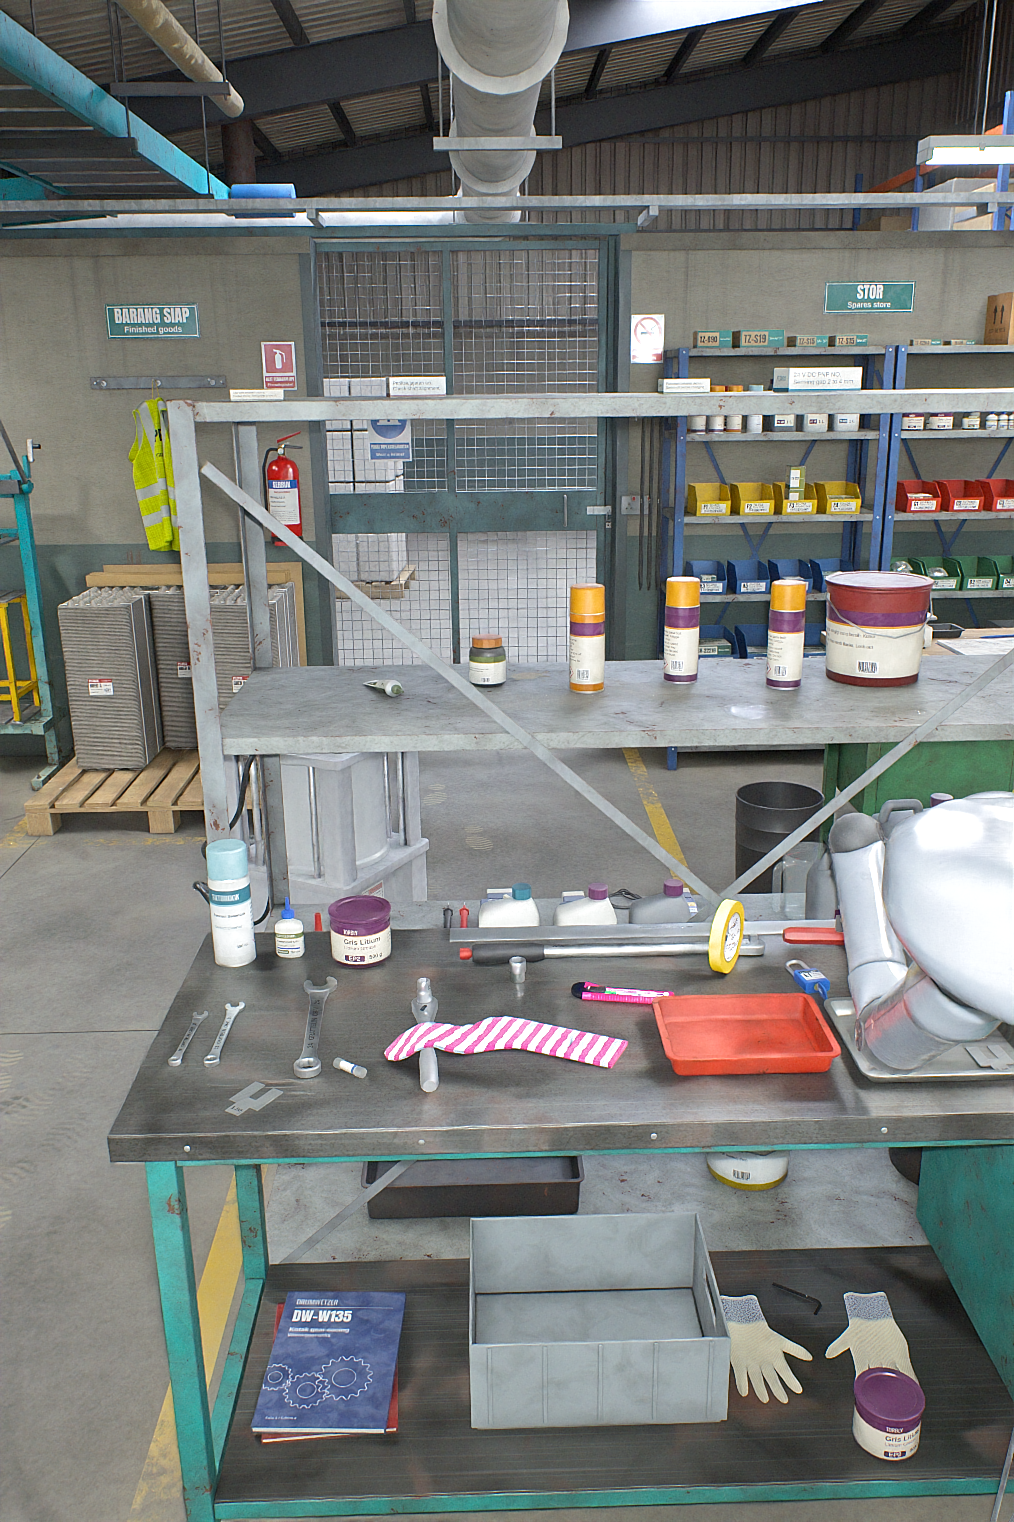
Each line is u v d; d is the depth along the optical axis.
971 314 5.656
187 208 5.313
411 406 1.906
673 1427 1.917
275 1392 1.966
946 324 5.667
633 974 1.965
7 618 5.523
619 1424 1.921
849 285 5.602
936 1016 1.249
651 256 5.544
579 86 15.358
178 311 5.554
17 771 5.910
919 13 14.879
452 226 5.690
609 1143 1.583
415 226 5.686
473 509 6.100
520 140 4.375
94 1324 2.421
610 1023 1.816
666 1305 2.153
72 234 5.656
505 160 4.999
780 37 14.789
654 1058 1.721
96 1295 2.498
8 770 5.927
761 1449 1.876
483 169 5.206
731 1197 2.585
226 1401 1.981
